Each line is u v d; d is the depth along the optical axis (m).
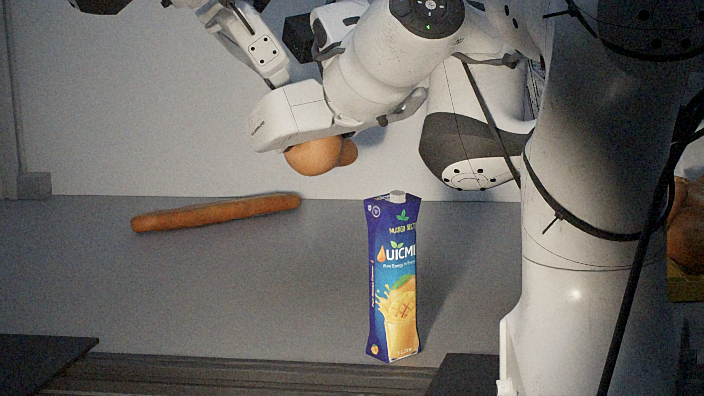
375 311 1.396
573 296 1.066
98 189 2.180
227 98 2.095
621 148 1.030
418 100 1.567
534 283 1.089
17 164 2.172
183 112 2.117
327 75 1.470
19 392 1.266
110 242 1.905
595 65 0.981
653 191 1.059
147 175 2.155
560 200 1.057
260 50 1.502
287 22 1.544
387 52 1.365
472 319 1.525
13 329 1.560
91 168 2.175
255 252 1.825
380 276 1.384
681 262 1.639
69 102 2.158
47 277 1.754
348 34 1.448
